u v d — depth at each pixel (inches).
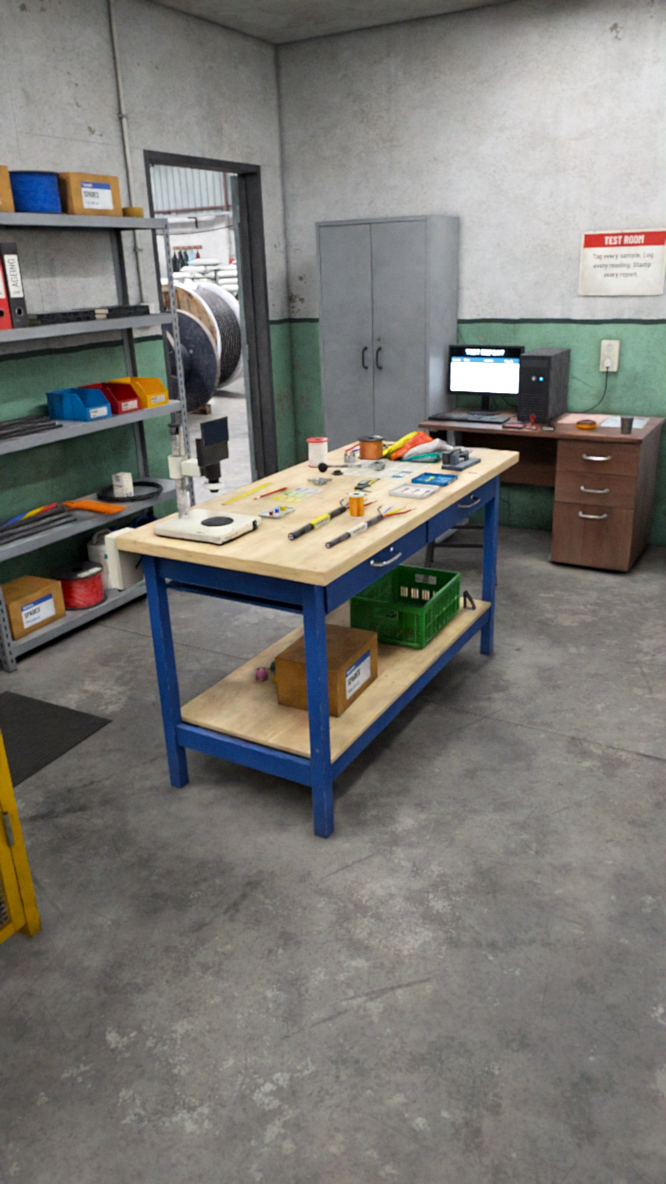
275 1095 66.47
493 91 174.68
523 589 166.31
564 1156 61.20
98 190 141.91
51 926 84.48
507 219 181.82
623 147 166.30
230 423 353.72
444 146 183.27
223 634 150.51
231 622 155.48
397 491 108.28
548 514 199.53
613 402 183.55
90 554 160.69
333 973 77.77
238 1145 62.75
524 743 113.60
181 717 103.95
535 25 166.81
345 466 119.68
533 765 108.61
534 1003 73.91
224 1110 65.41
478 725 118.37
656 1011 72.70
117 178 145.37
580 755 110.43
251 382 216.23
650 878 88.25
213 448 89.80
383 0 163.98
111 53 153.56
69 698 129.71
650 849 92.55
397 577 134.85
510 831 96.25
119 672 137.57
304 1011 73.90
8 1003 75.68
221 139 183.31
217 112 180.84
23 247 143.68
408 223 176.87
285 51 193.81
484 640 138.53
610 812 98.93
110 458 169.19
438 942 80.91
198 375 372.01
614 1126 63.19
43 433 137.14
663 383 177.19
